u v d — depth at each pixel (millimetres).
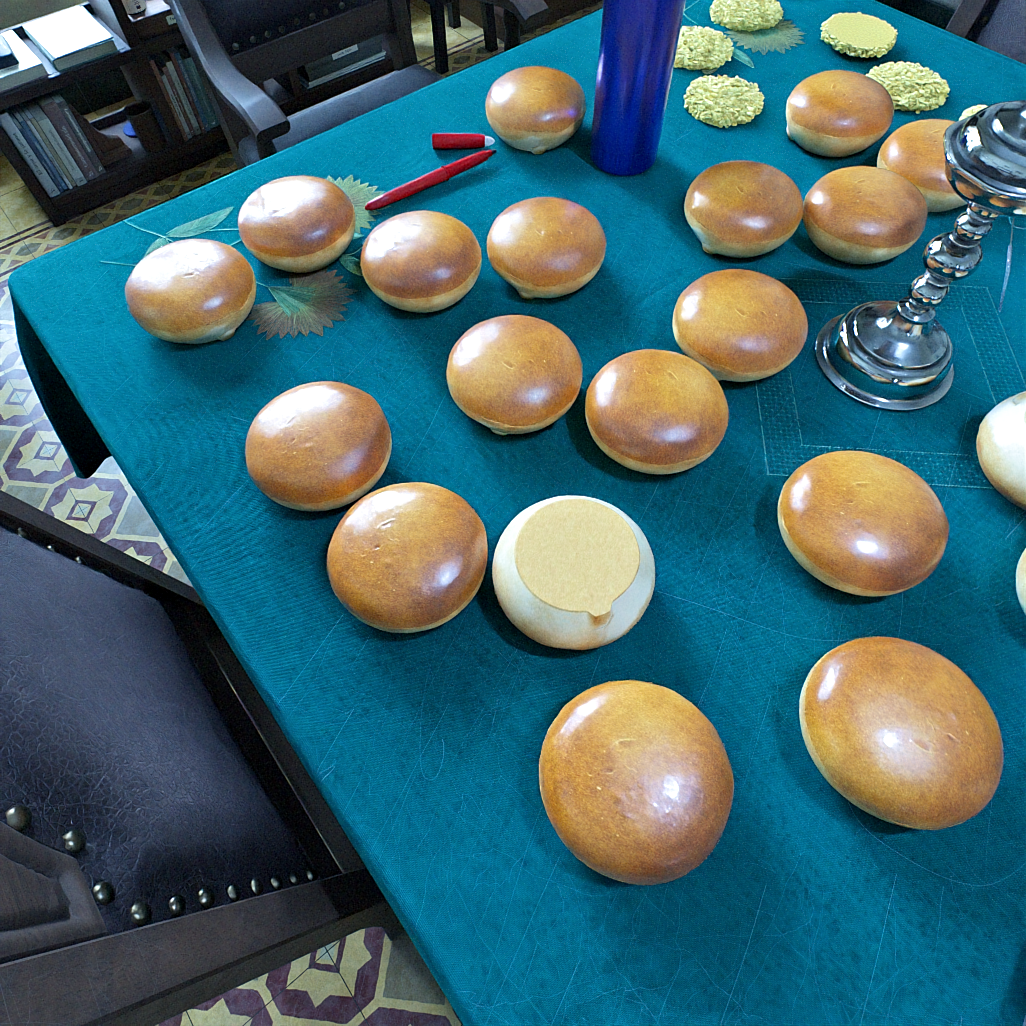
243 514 510
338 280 639
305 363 586
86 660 428
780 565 481
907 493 449
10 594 404
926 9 2213
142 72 1730
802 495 458
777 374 571
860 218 598
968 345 584
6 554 442
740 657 448
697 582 476
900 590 438
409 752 421
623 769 363
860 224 597
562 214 599
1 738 323
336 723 430
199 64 1170
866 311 558
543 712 432
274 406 499
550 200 613
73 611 459
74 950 280
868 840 392
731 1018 351
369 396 513
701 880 383
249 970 402
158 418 558
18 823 305
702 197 620
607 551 429
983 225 451
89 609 481
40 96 1686
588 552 429
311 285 636
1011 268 631
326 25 1257
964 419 544
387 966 982
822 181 631
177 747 453
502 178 714
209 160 1988
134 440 546
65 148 1745
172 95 1825
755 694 435
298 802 615
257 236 606
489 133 756
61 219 1838
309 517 508
